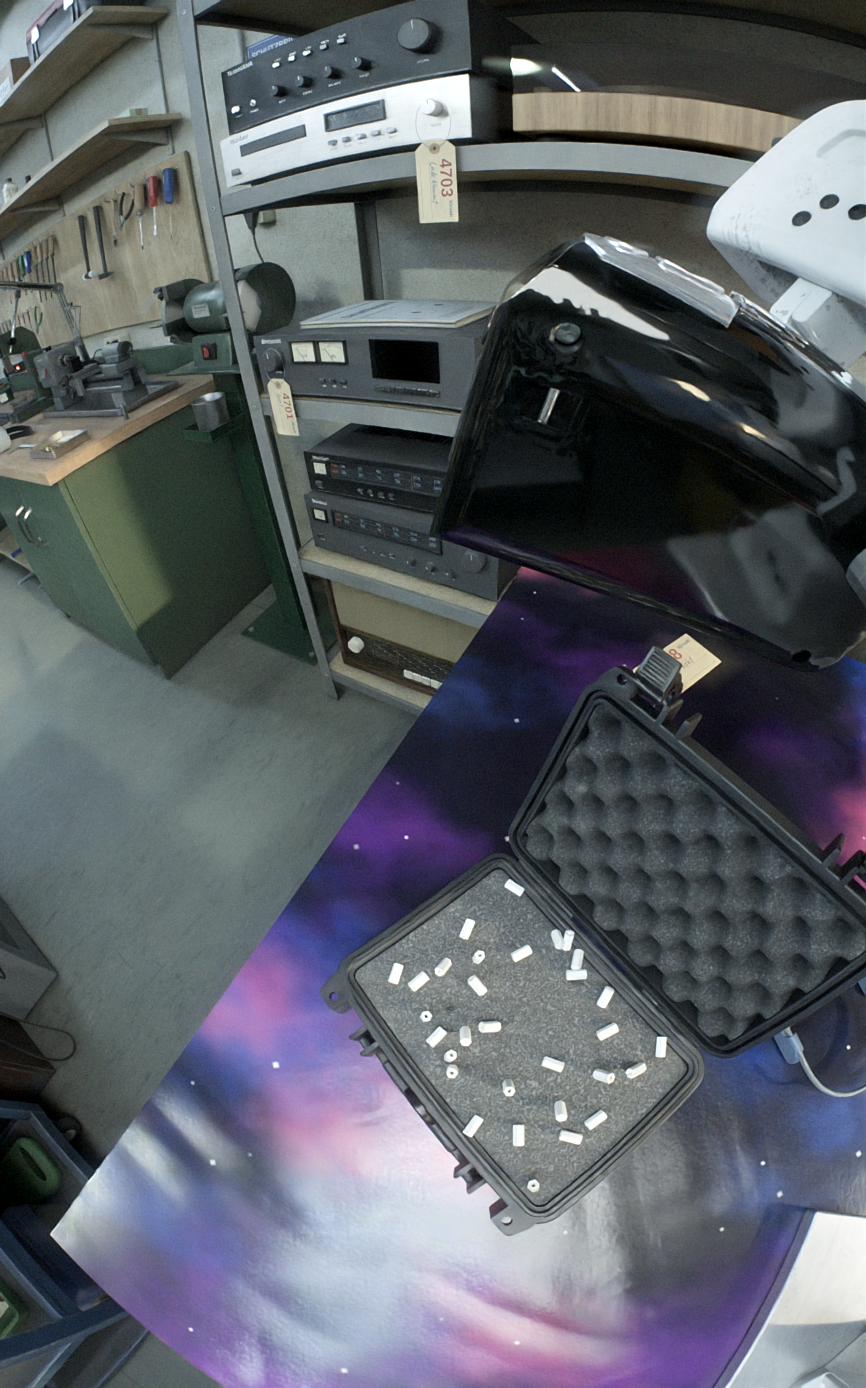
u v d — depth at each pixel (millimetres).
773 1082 259
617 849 270
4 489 1300
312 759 1378
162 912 1090
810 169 73
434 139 425
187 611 1592
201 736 1448
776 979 198
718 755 456
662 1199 219
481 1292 187
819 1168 203
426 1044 260
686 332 61
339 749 1395
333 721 1461
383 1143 266
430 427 745
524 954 289
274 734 1441
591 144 364
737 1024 218
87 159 840
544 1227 218
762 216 88
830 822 393
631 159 358
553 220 749
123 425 1136
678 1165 234
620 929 275
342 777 1335
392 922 378
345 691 1530
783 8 229
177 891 1128
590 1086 234
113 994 945
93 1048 852
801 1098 245
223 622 1760
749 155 332
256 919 1083
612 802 269
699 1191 217
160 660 1553
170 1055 862
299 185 529
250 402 876
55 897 1101
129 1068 832
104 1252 184
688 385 64
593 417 71
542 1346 152
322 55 375
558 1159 207
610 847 278
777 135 279
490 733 494
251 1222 222
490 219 799
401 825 435
